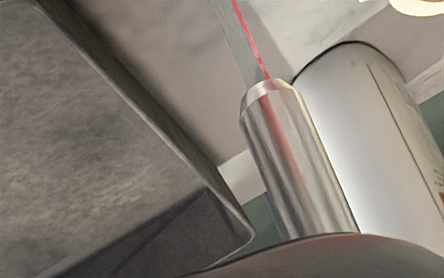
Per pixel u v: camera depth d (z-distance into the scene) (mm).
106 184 690
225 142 724
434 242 634
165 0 594
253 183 780
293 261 118
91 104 624
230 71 668
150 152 686
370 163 661
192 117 686
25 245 699
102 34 592
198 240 728
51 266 731
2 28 549
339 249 121
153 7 594
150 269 727
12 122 605
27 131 617
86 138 646
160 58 629
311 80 694
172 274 724
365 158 663
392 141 665
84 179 675
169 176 716
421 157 669
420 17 720
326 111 683
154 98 654
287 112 387
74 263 734
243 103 394
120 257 732
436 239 635
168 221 734
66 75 596
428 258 127
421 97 799
